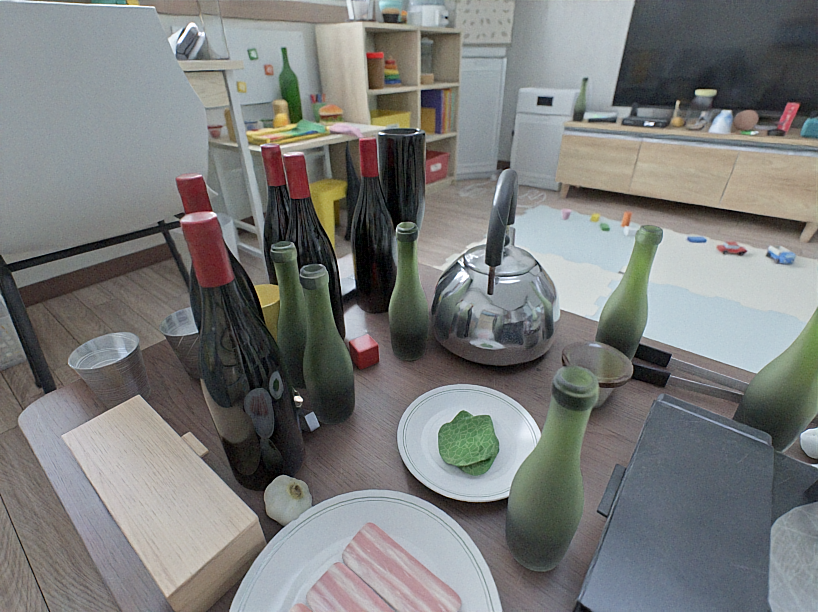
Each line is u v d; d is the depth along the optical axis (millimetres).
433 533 384
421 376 594
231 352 354
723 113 1806
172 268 1662
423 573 351
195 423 523
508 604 346
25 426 522
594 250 1737
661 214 2143
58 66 566
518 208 2256
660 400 426
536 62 2551
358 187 1814
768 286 1452
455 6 2231
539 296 569
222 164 1790
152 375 604
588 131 2134
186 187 425
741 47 1814
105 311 1383
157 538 343
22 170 590
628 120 2008
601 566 285
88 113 614
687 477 344
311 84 2011
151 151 702
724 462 357
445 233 1952
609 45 2283
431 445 481
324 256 578
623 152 2061
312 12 1879
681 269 1574
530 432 483
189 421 526
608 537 303
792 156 1686
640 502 326
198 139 765
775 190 1762
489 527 403
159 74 669
